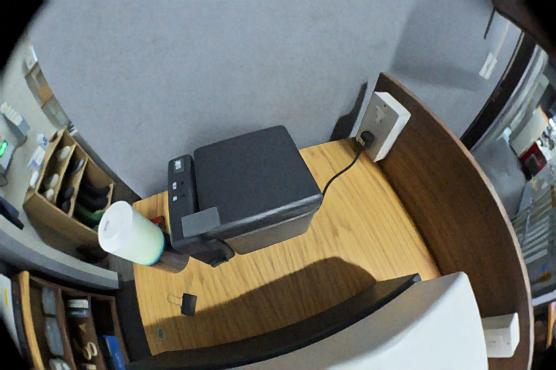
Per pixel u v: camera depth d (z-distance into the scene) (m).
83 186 1.009
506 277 0.109
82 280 0.561
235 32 0.172
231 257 0.251
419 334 0.071
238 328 0.214
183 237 0.163
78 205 0.974
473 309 0.071
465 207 0.185
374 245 0.280
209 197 0.182
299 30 0.194
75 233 0.787
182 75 0.193
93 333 0.466
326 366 0.076
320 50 0.231
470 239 0.180
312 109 0.337
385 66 0.285
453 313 0.073
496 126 1.032
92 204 1.077
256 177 0.195
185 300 0.213
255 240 0.220
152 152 0.271
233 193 0.185
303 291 0.245
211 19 0.145
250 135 0.227
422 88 0.365
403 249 0.275
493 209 0.137
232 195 0.183
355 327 0.122
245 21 0.163
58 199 0.669
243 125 0.313
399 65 0.287
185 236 0.156
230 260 0.264
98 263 0.922
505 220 0.118
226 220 0.170
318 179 0.341
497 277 0.125
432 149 0.223
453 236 0.214
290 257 0.270
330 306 0.233
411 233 0.289
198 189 0.187
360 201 0.320
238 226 0.171
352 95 0.334
